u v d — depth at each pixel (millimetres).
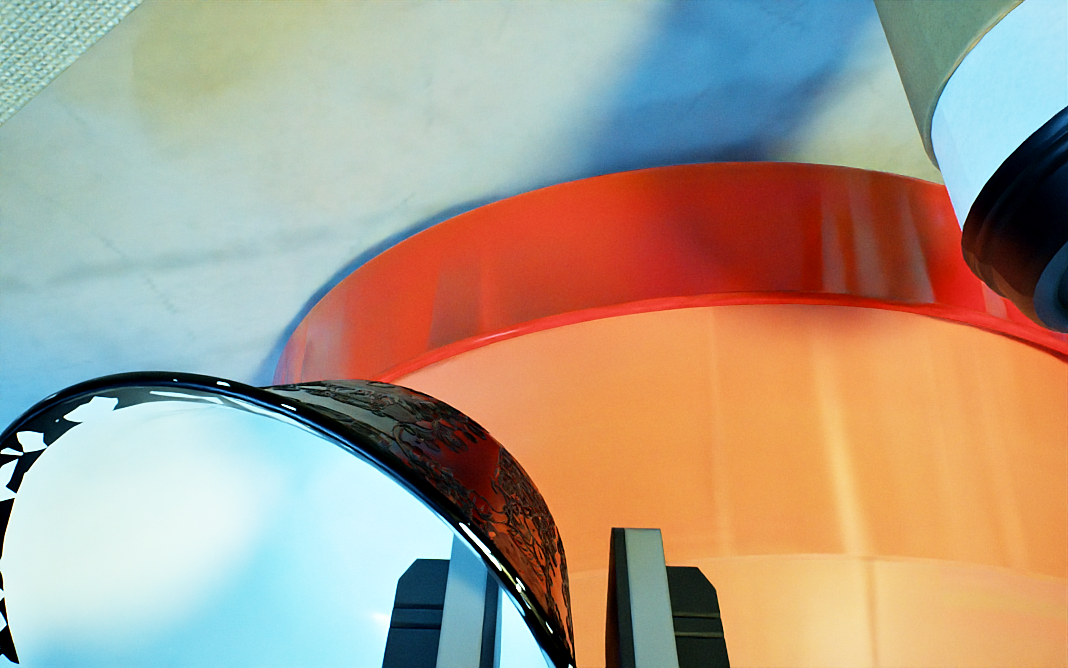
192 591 223
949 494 264
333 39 265
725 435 264
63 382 348
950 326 286
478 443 193
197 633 223
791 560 252
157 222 301
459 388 290
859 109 331
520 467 200
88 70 256
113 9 202
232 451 217
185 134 278
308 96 278
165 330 339
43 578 201
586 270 282
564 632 176
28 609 202
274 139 287
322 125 287
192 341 346
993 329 291
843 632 248
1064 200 181
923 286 280
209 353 353
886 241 284
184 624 222
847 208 287
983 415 277
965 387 279
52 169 277
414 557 227
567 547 261
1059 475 281
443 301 295
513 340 288
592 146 317
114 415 176
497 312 285
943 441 270
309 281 336
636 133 317
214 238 311
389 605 233
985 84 193
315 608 234
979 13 194
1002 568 260
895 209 290
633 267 279
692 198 286
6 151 269
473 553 158
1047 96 182
